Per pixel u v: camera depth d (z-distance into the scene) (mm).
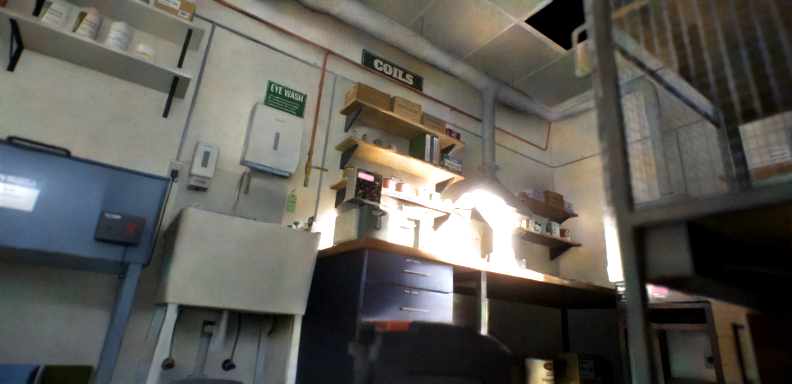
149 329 1725
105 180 1337
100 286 1792
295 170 2349
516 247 3421
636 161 3342
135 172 1389
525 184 3696
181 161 2056
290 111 2519
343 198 2475
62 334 1684
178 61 2211
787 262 1077
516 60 3549
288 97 2534
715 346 2154
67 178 1282
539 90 3945
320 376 1846
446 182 2955
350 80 2818
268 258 1645
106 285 1804
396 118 2707
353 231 2042
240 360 2036
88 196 1302
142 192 1389
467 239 3116
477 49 3447
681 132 3111
